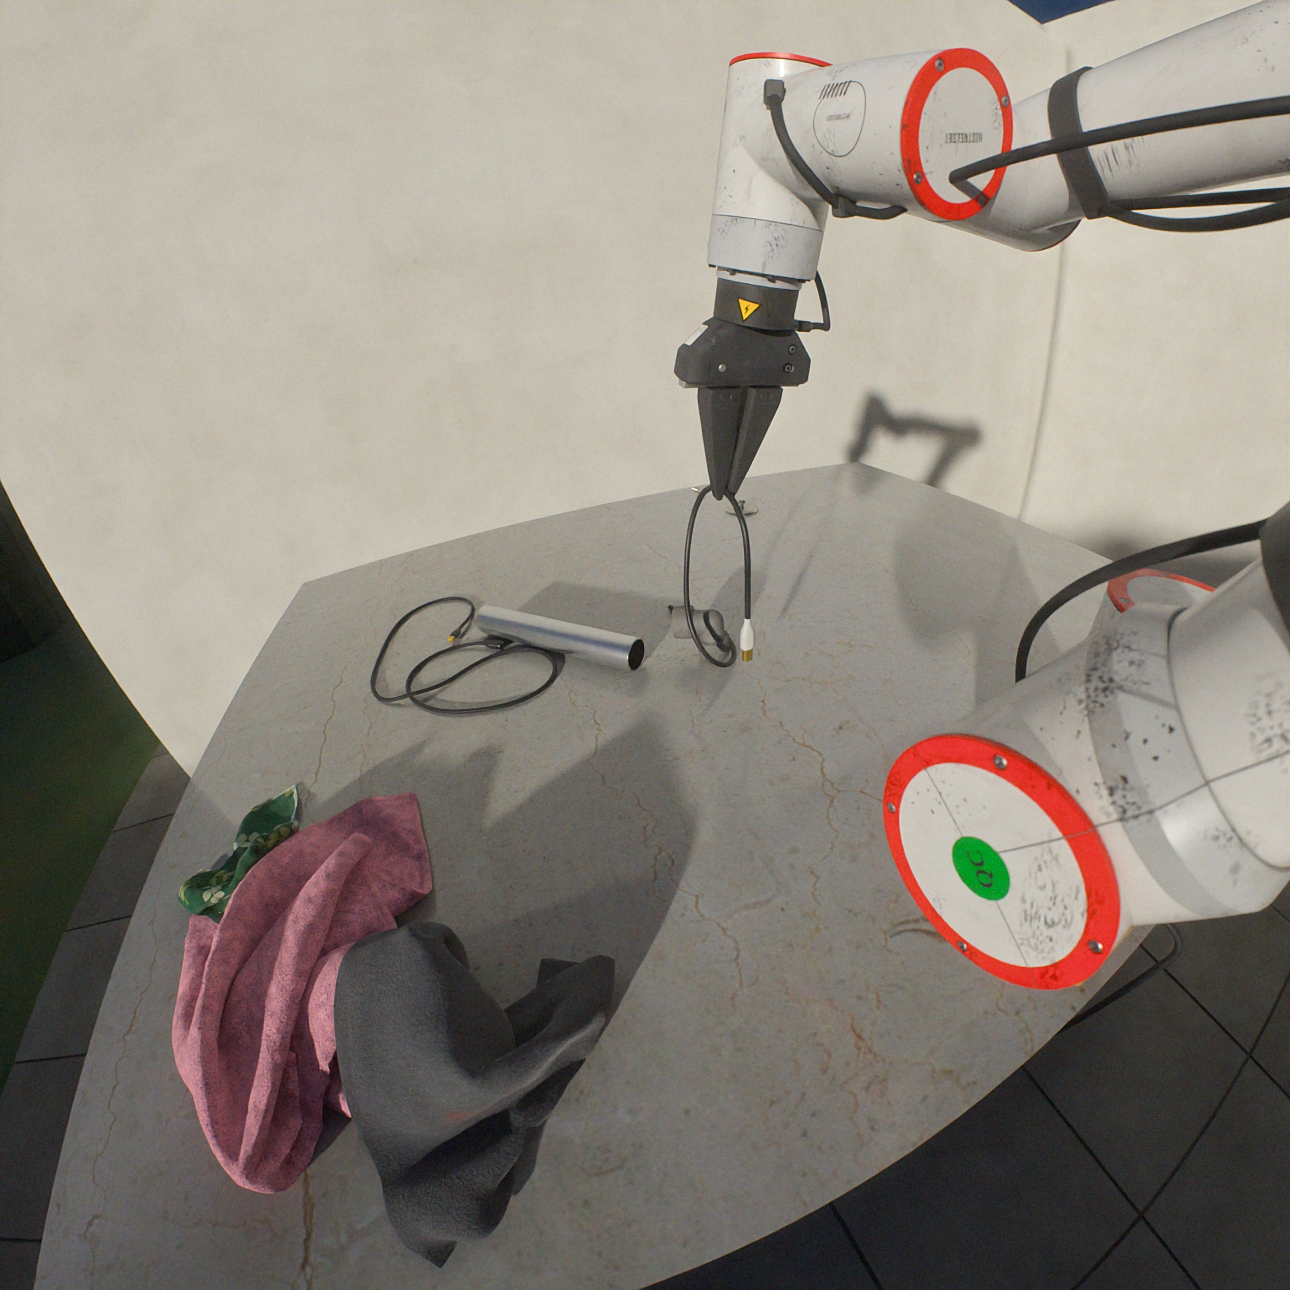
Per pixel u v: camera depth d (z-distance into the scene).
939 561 0.751
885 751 0.430
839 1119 0.201
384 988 0.225
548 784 0.433
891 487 1.106
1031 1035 0.215
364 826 0.388
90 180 0.420
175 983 0.253
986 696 0.474
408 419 0.993
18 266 0.420
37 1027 0.613
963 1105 0.193
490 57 0.623
